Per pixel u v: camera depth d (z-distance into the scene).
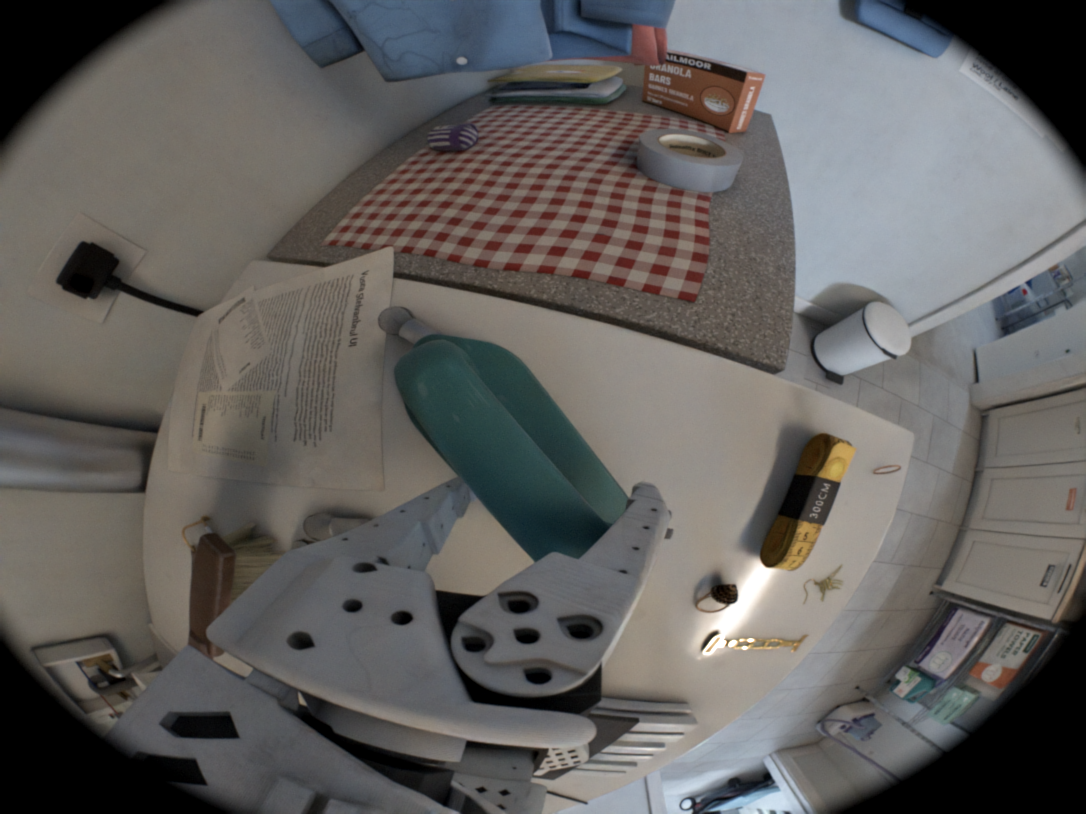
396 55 0.124
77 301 0.128
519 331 0.198
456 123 0.396
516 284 0.276
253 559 0.146
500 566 0.162
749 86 0.214
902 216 0.438
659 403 0.177
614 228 0.282
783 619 0.127
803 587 0.132
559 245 0.282
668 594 0.146
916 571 0.713
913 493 0.850
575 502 0.092
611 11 0.064
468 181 0.328
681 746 0.091
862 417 0.156
